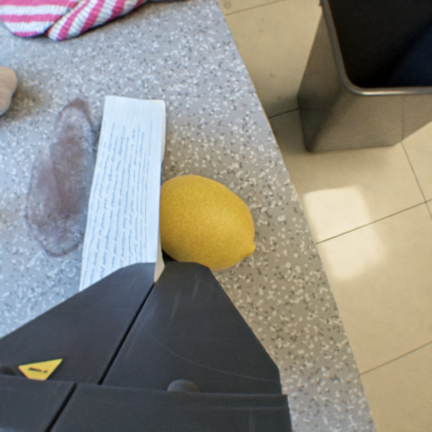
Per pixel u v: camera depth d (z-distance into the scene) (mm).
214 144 259
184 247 201
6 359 72
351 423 228
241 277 245
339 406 230
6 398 51
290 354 236
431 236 1145
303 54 1252
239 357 73
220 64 269
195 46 272
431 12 818
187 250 201
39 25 266
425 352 1087
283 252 247
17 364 70
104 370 69
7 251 251
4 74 242
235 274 245
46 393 53
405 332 1100
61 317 90
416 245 1142
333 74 784
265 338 238
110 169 208
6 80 244
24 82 271
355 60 1048
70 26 266
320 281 243
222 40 272
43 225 252
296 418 229
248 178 255
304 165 1190
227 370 69
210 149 259
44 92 269
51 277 247
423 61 956
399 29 896
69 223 252
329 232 1155
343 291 1126
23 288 247
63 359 72
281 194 253
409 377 1077
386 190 1171
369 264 1137
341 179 1180
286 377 234
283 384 233
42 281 247
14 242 252
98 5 260
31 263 249
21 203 256
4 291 246
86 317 90
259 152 258
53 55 274
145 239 169
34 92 270
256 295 243
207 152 258
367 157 1190
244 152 258
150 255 163
